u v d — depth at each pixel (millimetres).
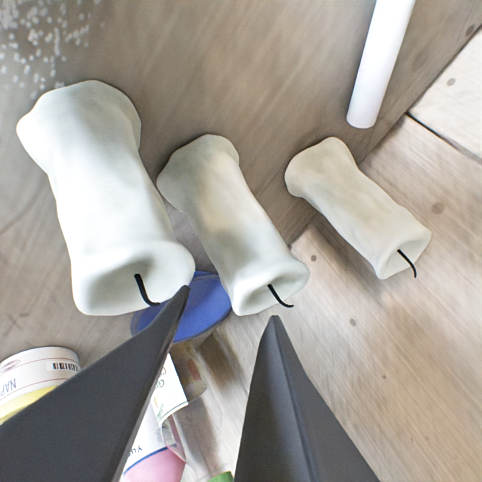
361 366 321
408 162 316
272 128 259
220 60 206
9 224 218
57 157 155
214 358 454
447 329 278
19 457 52
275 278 196
